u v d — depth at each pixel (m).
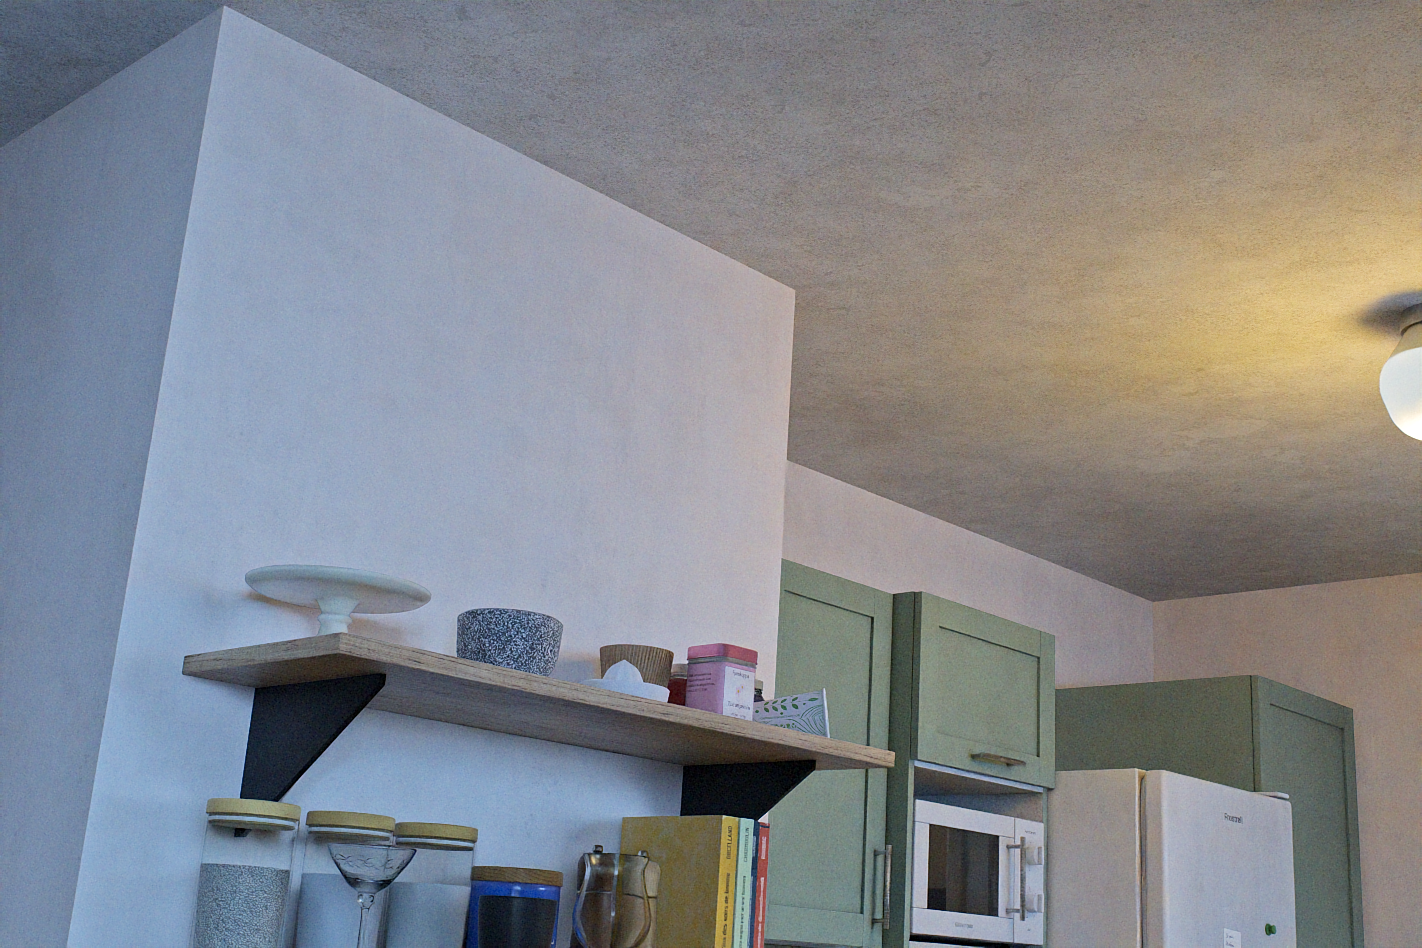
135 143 2.135
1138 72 2.075
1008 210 2.468
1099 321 2.856
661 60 2.117
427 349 2.207
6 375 2.235
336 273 2.118
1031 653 3.609
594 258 2.465
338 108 2.161
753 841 2.224
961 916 3.302
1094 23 1.976
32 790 1.877
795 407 3.391
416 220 2.227
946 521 4.163
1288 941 3.723
